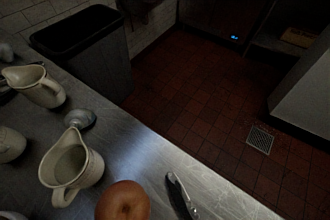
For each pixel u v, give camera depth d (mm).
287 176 1157
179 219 248
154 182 277
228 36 1821
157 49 1942
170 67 1769
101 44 912
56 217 248
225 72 1741
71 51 761
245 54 1827
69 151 247
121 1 1173
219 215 252
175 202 249
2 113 348
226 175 1151
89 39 811
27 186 271
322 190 1114
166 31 2002
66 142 232
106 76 1100
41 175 198
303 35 1534
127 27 1404
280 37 1656
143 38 1686
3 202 258
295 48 1602
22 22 791
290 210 1044
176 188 260
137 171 286
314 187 1123
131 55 1660
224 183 278
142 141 318
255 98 1548
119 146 311
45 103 319
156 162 296
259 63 1834
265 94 1579
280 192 1099
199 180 280
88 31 1049
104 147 310
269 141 1301
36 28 848
